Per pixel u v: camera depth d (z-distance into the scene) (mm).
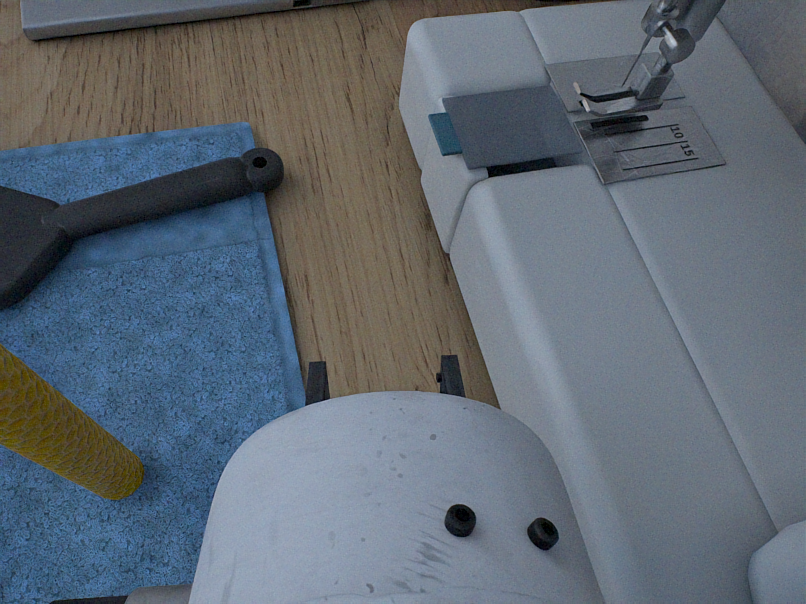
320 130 371
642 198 276
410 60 322
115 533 255
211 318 303
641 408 229
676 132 295
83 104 360
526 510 107
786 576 180
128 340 293
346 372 302
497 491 107
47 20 371
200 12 394
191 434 277
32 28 369
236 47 394
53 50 377
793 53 414
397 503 101
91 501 259
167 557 253
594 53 317
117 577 248
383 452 110
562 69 307
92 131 352
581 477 219
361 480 106
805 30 403
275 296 312
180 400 283
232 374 291
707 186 283
